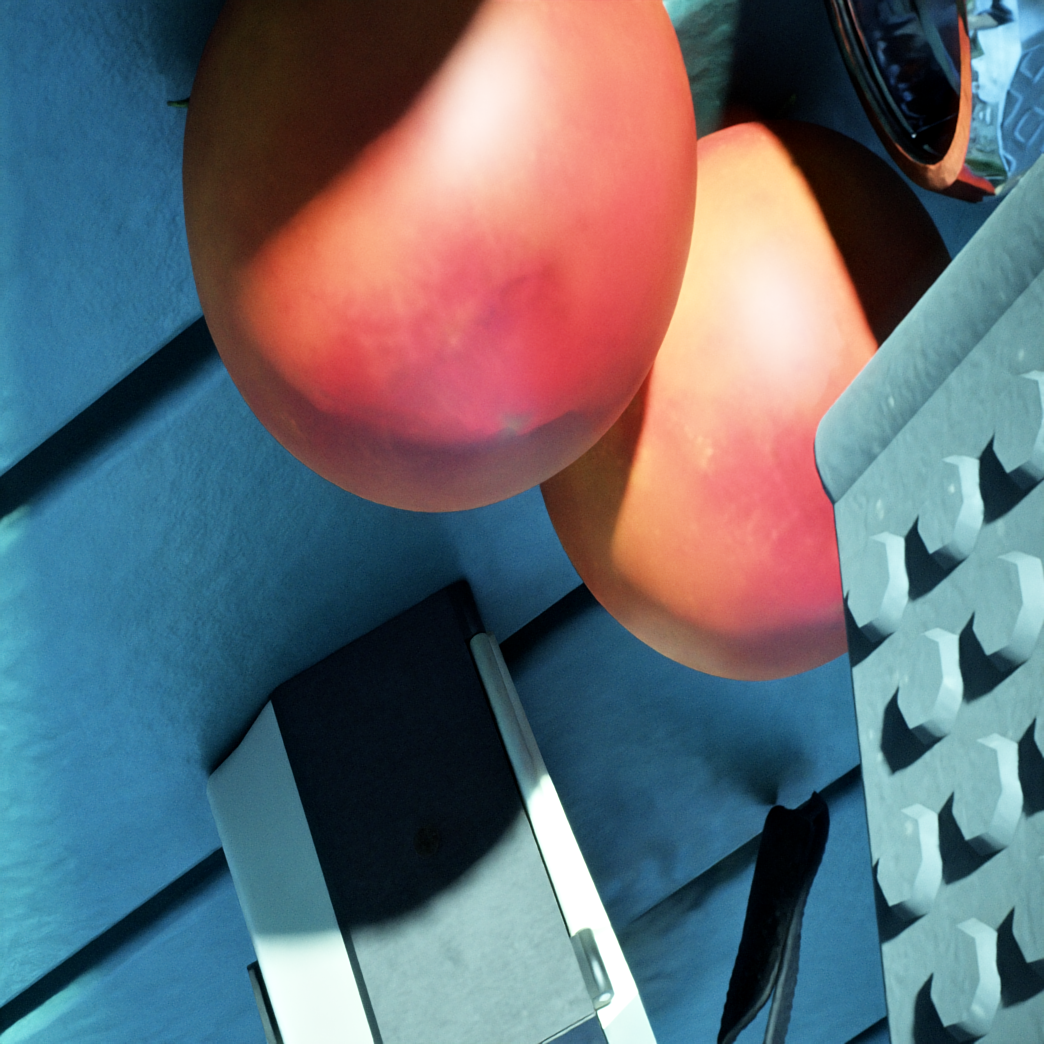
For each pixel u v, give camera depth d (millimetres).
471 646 346
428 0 236
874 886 80
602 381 248
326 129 238
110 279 290
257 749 354
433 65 235
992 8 237
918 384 81
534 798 332
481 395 241
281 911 344
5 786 349
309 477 325
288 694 353
